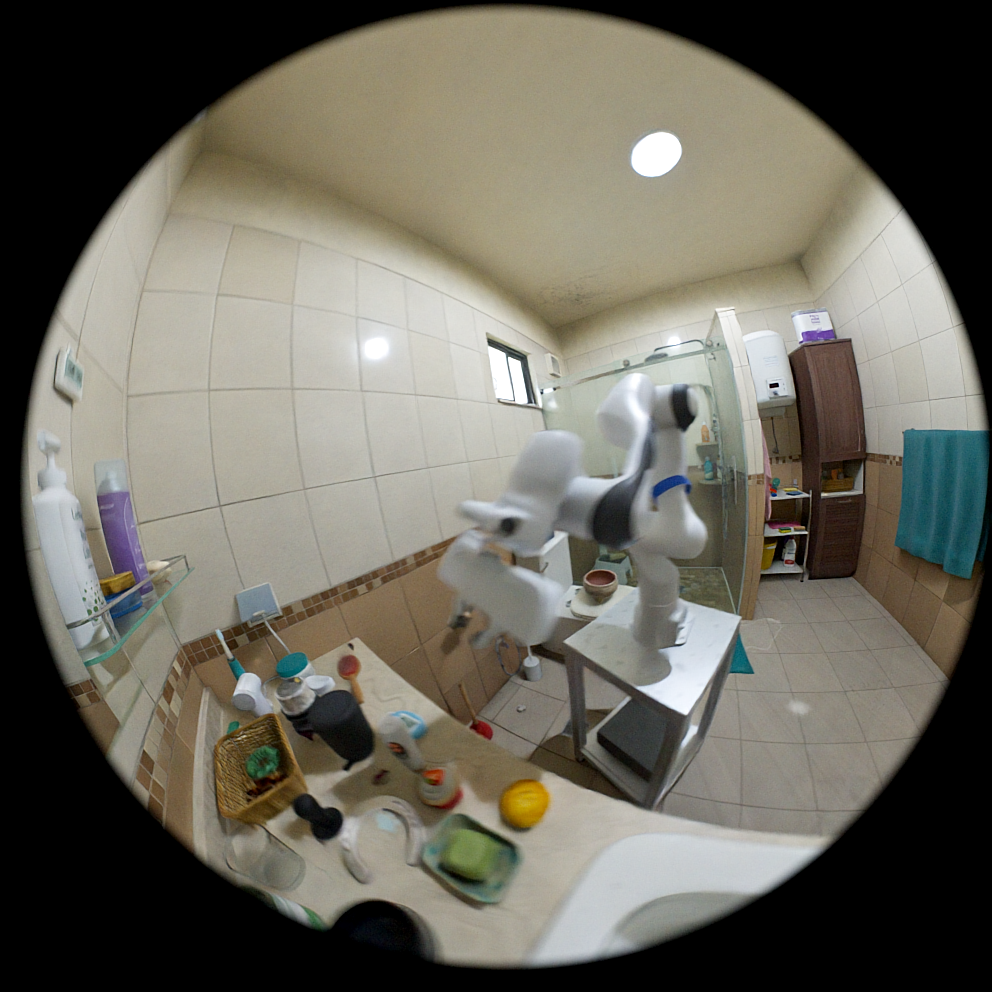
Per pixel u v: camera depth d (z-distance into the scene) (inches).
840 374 35.62
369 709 16.42
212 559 16.37
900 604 19.13
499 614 10.94
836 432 39.69
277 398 22.96
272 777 7.89
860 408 33.47
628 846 4.82
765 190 21.26
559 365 95.16
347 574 28.86
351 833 5.87
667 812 16.59
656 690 16.96
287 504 23.80
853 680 17.76
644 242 47.64
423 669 35.61
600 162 25.69
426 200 32.04
